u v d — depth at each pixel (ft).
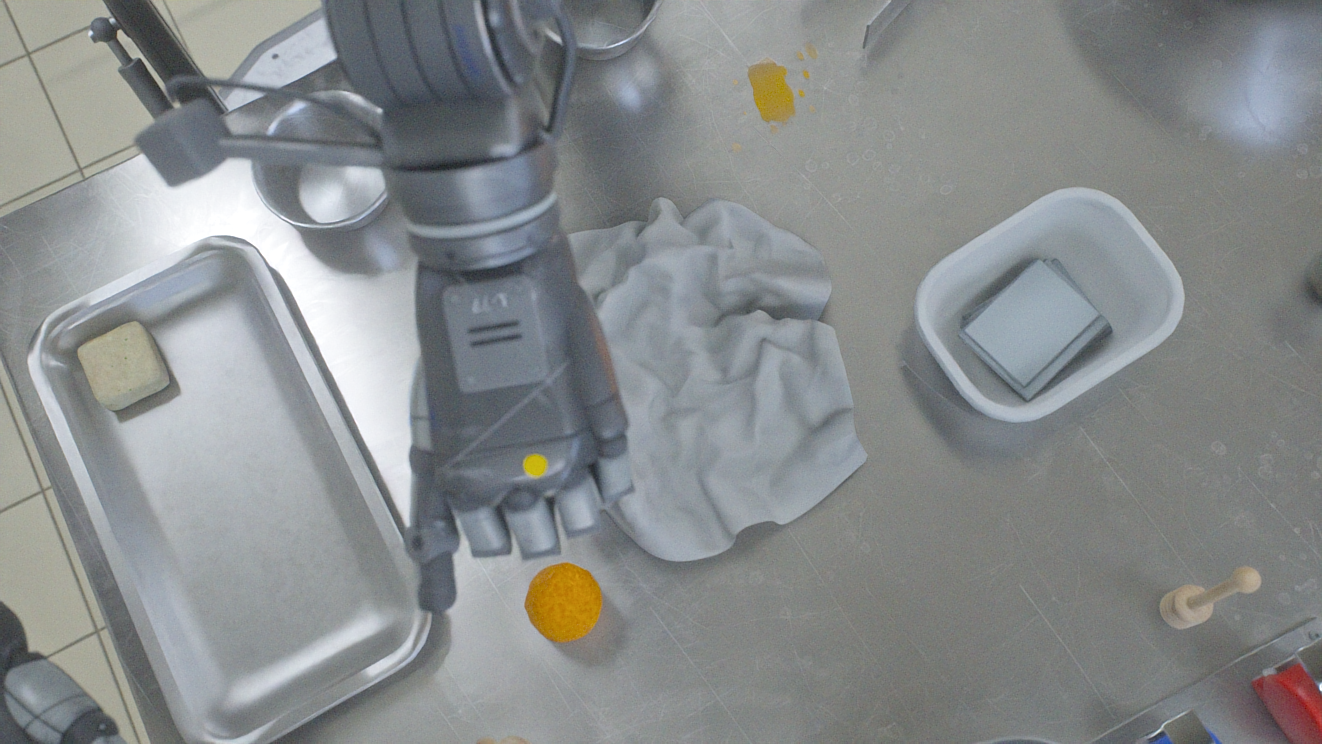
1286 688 2.240
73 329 2.645
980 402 2.391
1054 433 2.535
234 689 2.463
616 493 1.815
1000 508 2.499
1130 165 2.685
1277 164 2.669
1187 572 2.449
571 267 1.694
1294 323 2.574
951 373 2.410
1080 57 2.760
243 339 2.663
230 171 2.783
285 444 2.596
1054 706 2.393
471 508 1.704
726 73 2.792
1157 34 2.765
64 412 2.582
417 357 2.645
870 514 2.508
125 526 2.526
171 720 2.465
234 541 2.546
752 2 2.837
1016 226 2.489
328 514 2.551
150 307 2.673
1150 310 2.490
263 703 2.441
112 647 5.493
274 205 2.617
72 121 6.201
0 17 6.375
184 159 1.585
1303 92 2.710
